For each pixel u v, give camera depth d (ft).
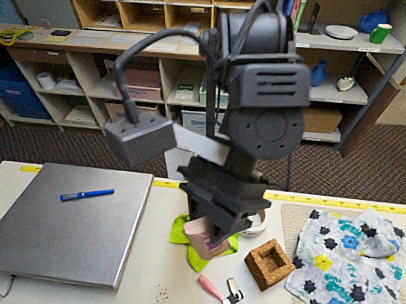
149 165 6.126
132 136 0.473
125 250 1.623
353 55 5.892
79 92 5.793
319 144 6.852
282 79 0.514
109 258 1.582
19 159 6.164
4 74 6.367
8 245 1.627
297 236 1.903
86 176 2.068
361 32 4.971
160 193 2.176
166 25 5.028
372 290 1.585
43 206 1.848
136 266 1.720
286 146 0.566
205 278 1.630
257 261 1.557
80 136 6.853
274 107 0.549
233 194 0.700
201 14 5.910
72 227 1.731
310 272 1.632
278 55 0.648
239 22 0.690
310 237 1.857
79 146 6.560
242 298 1.565
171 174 3.110
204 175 0.790
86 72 5.626
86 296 1.578
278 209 2.086
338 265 1.568
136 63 7.022
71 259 1.571
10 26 5.355
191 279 1.668
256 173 0.779
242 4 4.664
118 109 6.144
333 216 1.917
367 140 7.026
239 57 0.615
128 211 1.835
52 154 6.320
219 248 0.895
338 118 6.070
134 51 0.504
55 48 4.737
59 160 6.174
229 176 0.719
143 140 0.491
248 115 0.549
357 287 1.499
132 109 0.522
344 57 5.957
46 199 1.893
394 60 4.610
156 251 1.801
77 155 6.316
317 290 1.577
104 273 1.515
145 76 6.108
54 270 1.521
